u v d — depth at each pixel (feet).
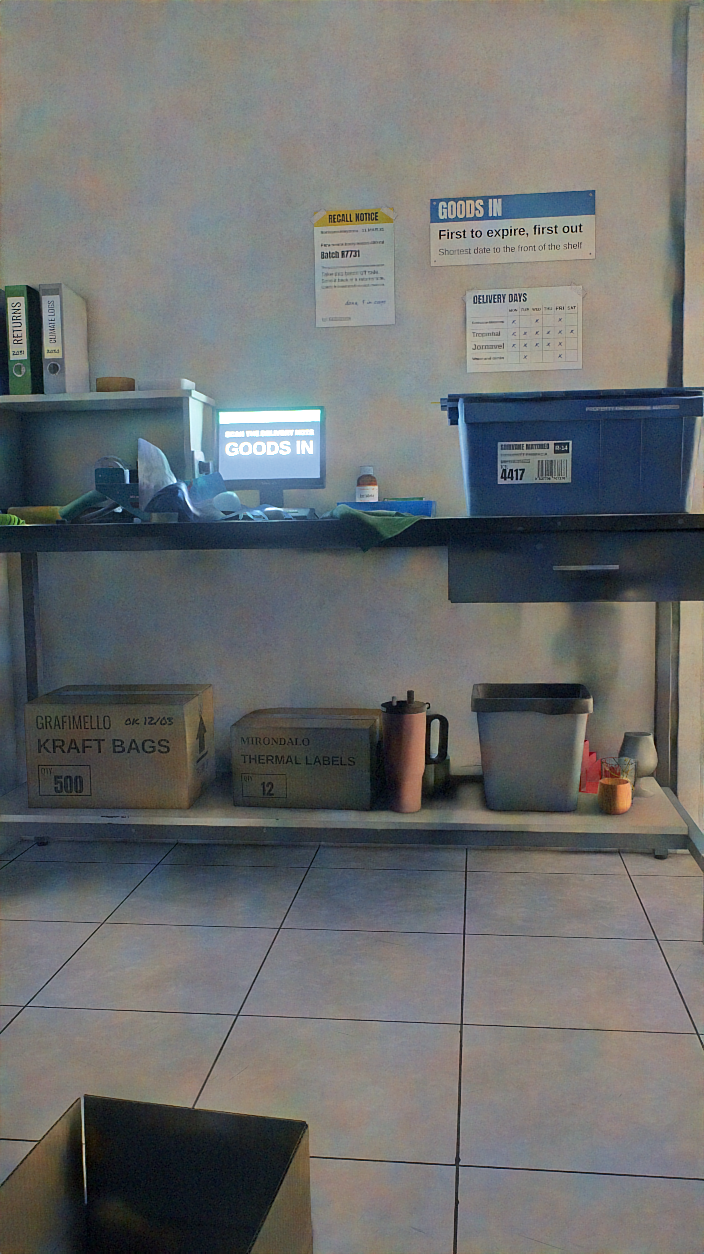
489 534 6.729
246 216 8.947
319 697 9.289
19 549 7.193
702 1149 4.776
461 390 8.873
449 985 6.516
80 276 9.173
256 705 9.366
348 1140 4.894
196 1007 6.277
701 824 8.989
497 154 8.647
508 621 9.019
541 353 8.753
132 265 9.108
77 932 7.478
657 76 8.438
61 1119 3.238
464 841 7.653
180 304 9.091
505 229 8.689
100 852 9.319
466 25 8.576
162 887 8.384
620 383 8.710
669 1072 5.446
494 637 9.048
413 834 7.694
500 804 7.901
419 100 8.680
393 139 8.736
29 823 8.055
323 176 8.835
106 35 8.938
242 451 8.739
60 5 8.960
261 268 8.975
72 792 8.187
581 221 8.609
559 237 8.643
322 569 9.171
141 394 8.413
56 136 9.076
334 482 9.082
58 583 9.478
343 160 8.802
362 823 7.733
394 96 8.701
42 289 8.423
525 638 9.016
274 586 9.238
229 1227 3.290
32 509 7.959
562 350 8.730
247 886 8.373
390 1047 5.757
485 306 8.770
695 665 8.826
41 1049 5.801
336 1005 6.271
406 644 9.147
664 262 8.573
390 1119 5.060
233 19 8.797
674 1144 4.818
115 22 8.918
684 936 7.218
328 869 8.752
